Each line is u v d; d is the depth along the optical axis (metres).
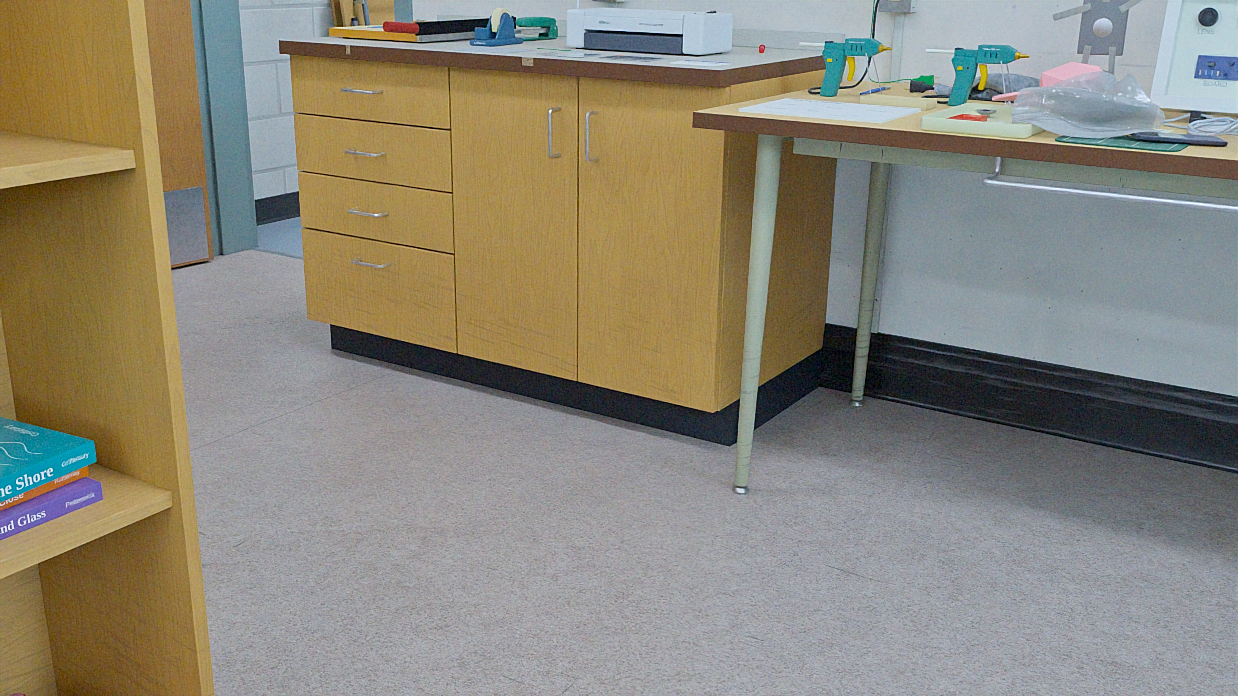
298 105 2.966
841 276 2.913
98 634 1.468
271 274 3.971
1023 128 1.882
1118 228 2.543
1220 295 2.469
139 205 1.214
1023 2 2.532
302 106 2.960
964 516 2.315
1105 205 2.545
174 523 1.321
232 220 4.212
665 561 2.128
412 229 2.865
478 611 1.959
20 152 1.170
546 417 2.780
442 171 2.769
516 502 2.349
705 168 2.398
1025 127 1.882
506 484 2.428
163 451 1.298
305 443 2.617
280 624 1.914
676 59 2.509
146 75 1.176
